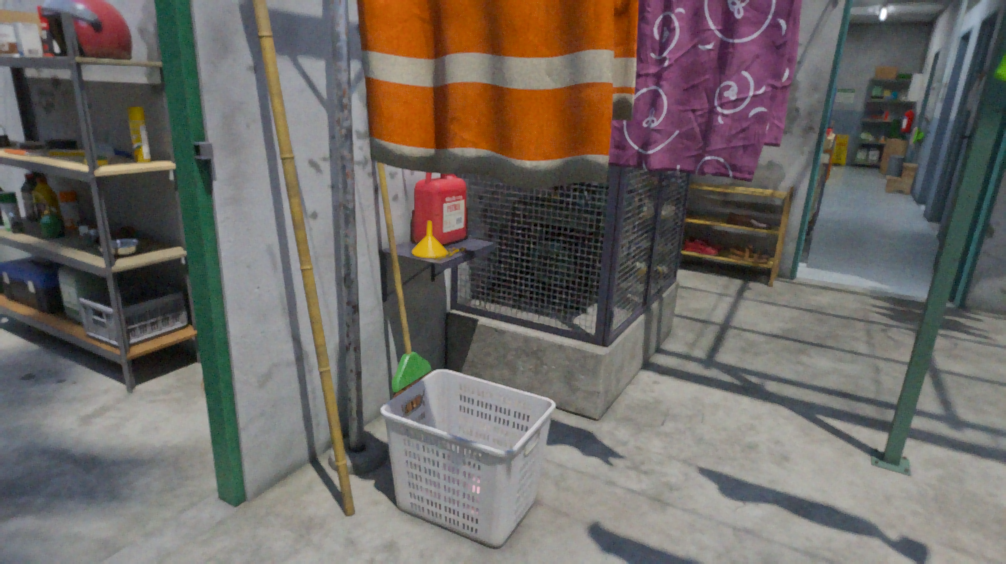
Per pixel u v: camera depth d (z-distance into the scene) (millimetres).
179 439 2116
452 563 1618
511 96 1083
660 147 1508
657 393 2590
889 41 11792
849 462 2151
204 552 1619
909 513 1895
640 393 2583
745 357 2989
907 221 6708
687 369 2830
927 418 2479
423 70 1233
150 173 2566
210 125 1478
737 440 2259
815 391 2669
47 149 2573
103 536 1659
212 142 1491
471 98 1148
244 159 1579
